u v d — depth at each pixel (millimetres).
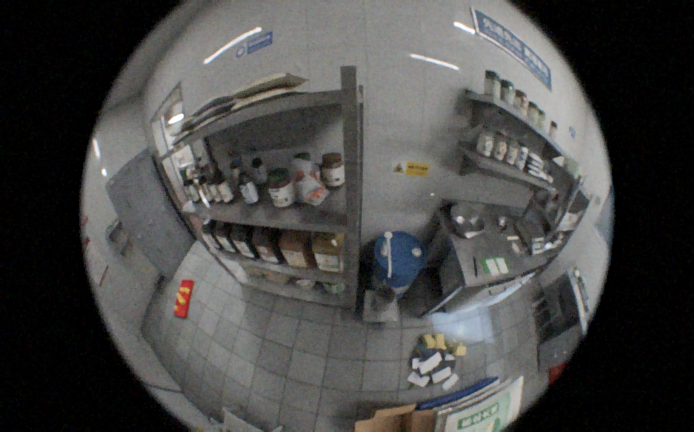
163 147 951
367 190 1025
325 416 438
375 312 886
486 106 448
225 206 683
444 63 444
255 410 343
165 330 556
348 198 471
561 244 573
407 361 821
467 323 951
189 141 370
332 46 483
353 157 388
